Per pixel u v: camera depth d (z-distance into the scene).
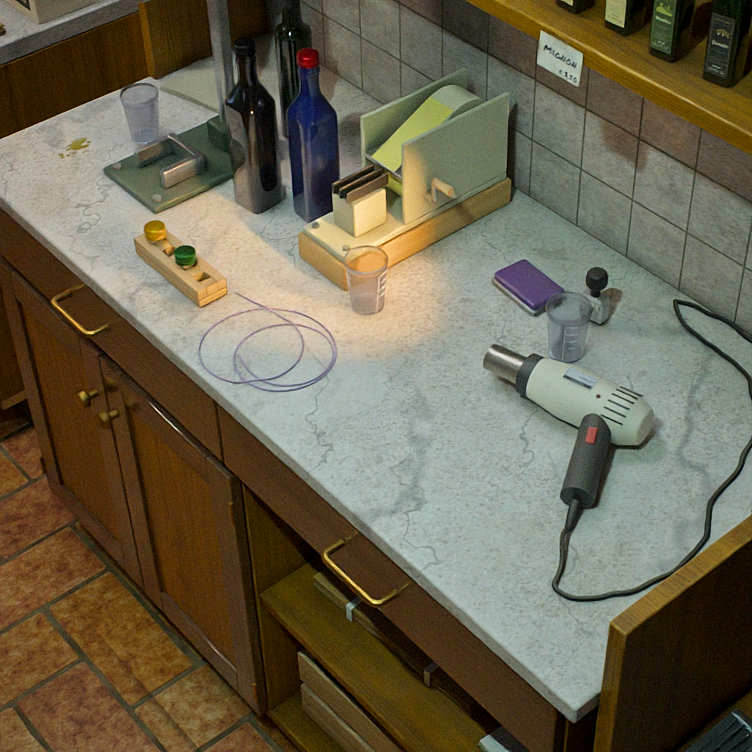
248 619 2.380
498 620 1.711
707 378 2.008
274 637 2.453
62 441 2.762
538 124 2.226
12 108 2.785
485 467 1.892
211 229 2.275
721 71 1.637
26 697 2.735
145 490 2.509
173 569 2.583
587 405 1.890
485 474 1.883
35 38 2.740
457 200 2.229
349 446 1.924
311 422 1.958
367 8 2.439
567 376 1.909
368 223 2.158
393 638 2.251
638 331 2.082
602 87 2.079
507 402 1.980
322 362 2.045
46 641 2.829
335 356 2.050
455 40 2.293
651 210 2.114
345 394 1.997
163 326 2.108
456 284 2.166
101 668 2.780
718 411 1.960
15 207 2.328
